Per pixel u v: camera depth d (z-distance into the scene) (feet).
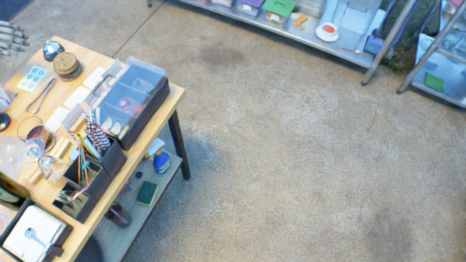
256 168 5.625
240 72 6.722
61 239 2.497
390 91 6.546
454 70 6.229
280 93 6.458
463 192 5.387
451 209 5.225
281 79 6.643
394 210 5.233
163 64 6.818
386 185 5.468
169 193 5.373
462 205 5.260
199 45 7.112
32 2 8.008
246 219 5.165
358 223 5.124
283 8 6.323
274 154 5.766
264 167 5.636
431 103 6.410
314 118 6.166
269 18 6.546
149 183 4.318
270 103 6.330
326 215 5.200
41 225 2.530
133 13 7.682
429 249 4.879
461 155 5.779
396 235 5.010
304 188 5.442
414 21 7.669
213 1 6.864
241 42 7.174
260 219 5.167
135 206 4.257
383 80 6.696
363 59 6.116
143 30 7.360
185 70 6.735
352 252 4.884
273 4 6.381
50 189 2.797
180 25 7.449
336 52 6.198
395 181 5.506
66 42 3.753
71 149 3.010
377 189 5.431
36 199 2.744
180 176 5.532
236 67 6.791
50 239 2.456
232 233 5.047
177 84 6.544
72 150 2.901
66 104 3.274
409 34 7.495
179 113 6.186
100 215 2.727
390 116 6.219
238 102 6.332
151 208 4.254
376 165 5.667
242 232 5.057
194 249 4.911
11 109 3.244
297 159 5.720
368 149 5.834
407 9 4.745
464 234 4.993
